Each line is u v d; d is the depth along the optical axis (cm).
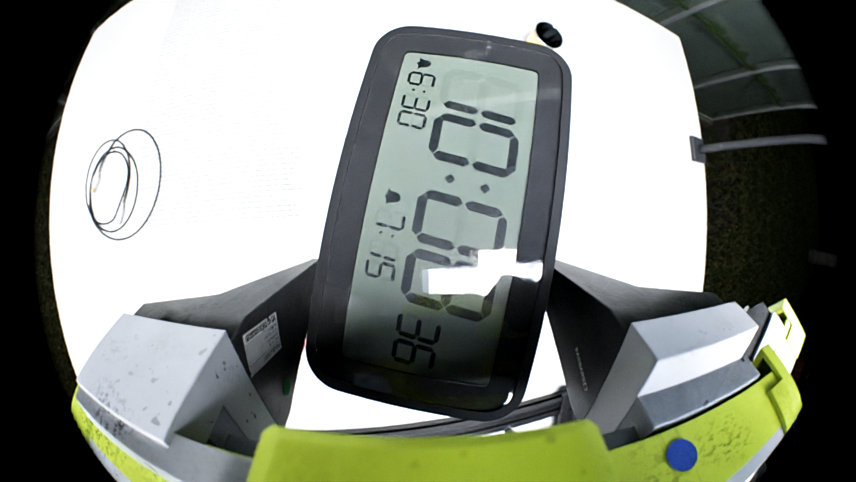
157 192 31.9
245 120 34.9
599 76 47.4
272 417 6.4
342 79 37.7
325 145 37.9
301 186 37.5
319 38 36.3
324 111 37.5
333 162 38.3
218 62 32.9
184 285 34.1
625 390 5.3
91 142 27.0
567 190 46.6
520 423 44.3
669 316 5.4
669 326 5.1
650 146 51.2
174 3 28.6
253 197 36.0
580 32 46.1
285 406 7.3
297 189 37.4
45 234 62.1
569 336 8.3
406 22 39.0
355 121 9.9
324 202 38.4
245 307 6.4
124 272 31.0
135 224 31.3
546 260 9.3
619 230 49.9
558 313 9.2
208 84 32.9
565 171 9.4
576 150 46.7
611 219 49.2
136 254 31.6
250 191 35.9
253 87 34.7
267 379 6.6
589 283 8.0
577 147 46.7
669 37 53.0
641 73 50.2
